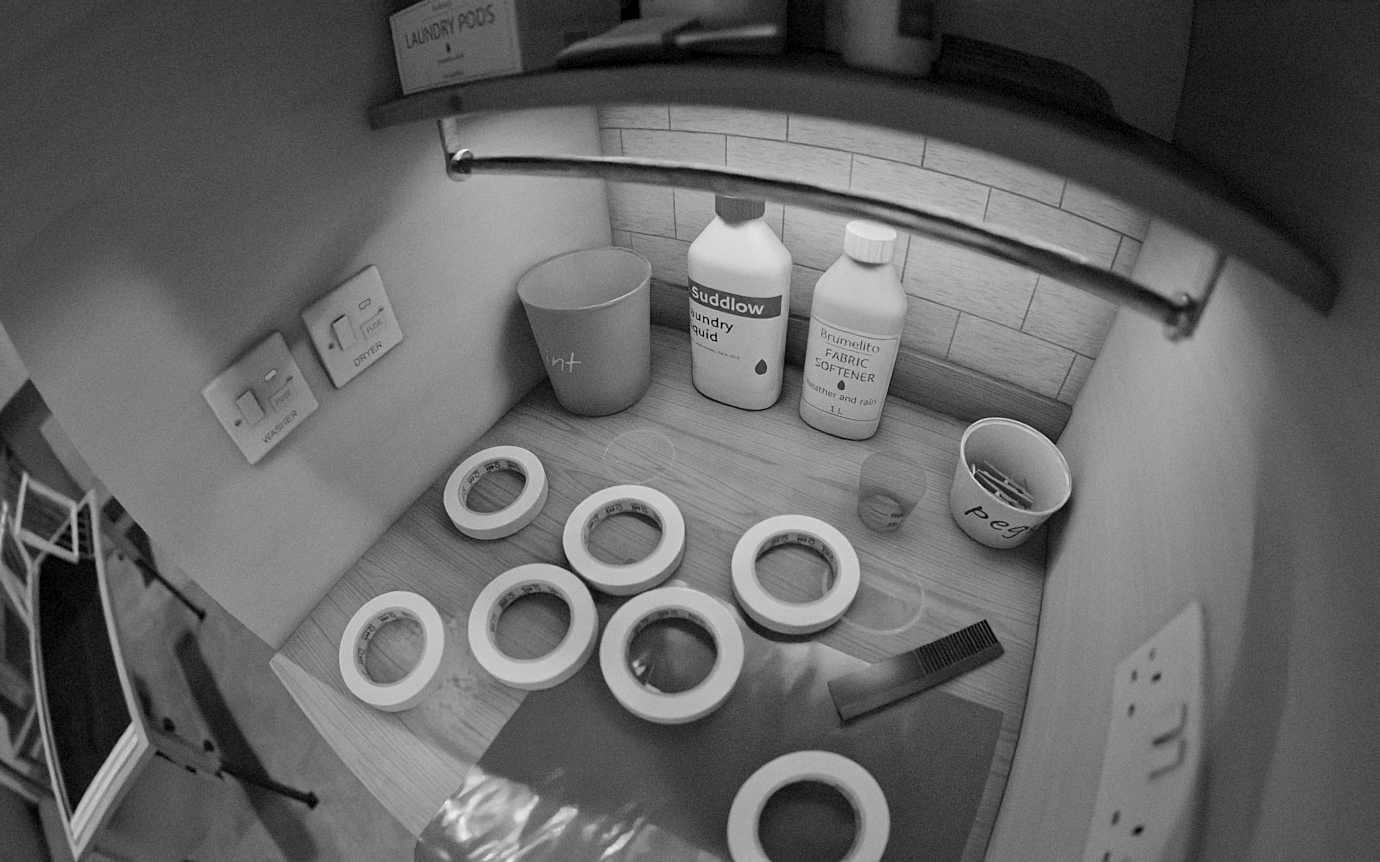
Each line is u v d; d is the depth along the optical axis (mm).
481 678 398
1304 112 88
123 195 172
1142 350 337
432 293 480
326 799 948
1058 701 296
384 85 332
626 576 450
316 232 339
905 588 447
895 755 338
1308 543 99
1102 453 386
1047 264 215
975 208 446
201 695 1083
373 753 339
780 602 426
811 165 510
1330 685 60
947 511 506
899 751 340
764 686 391
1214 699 130
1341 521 80
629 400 629
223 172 242
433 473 560
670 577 469
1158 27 221
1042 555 455
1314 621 82
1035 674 362
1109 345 425
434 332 500
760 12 254
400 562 483
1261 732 89
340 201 348
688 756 352
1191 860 85
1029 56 261
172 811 480
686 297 708
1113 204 356
